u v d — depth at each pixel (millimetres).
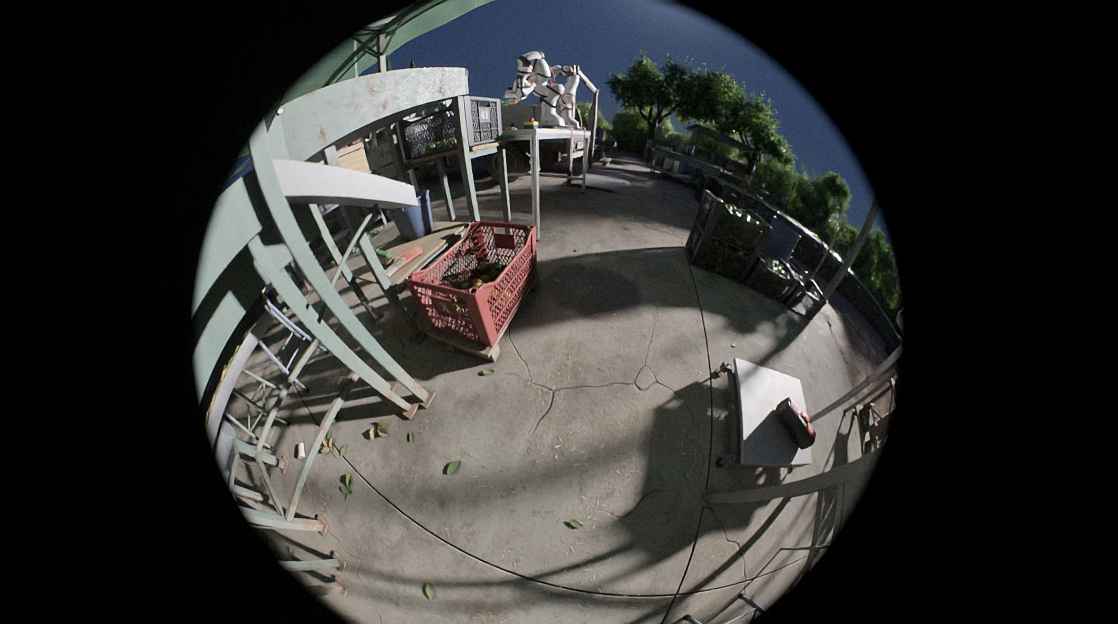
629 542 476
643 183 3356
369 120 314
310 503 382
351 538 361
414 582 318
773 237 1345
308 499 391
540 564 440
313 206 488
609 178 3162
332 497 454
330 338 393
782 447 485
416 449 680
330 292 338
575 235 1685
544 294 1219
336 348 417
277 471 390
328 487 477
